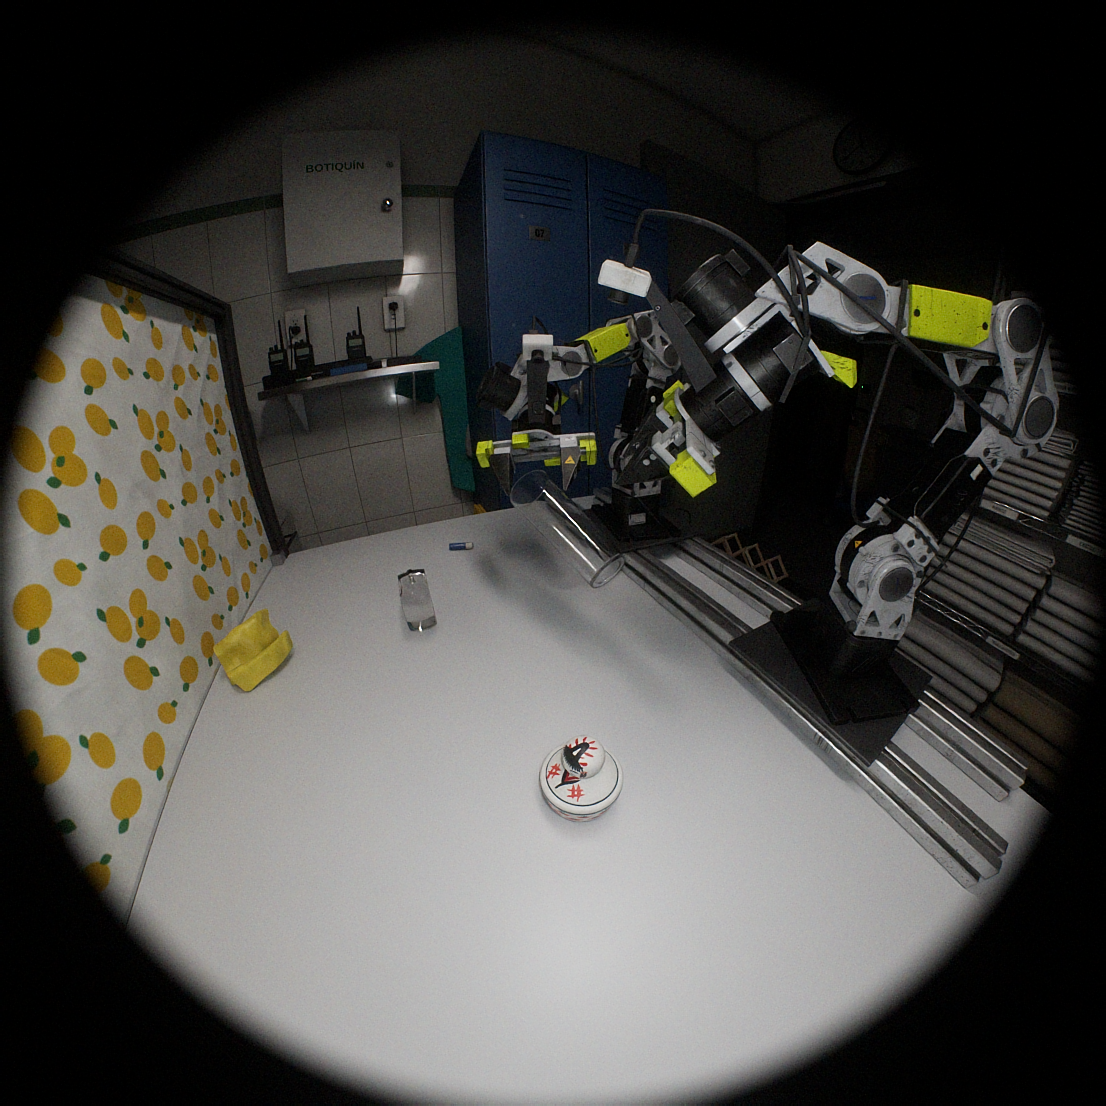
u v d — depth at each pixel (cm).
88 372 17.7
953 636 82.7
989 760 18.8
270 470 103.0
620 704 37.0
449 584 59.5
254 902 16.3
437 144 70.4
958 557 72.8
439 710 36.5
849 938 13.5
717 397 24.5
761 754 29.5
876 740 23.7
